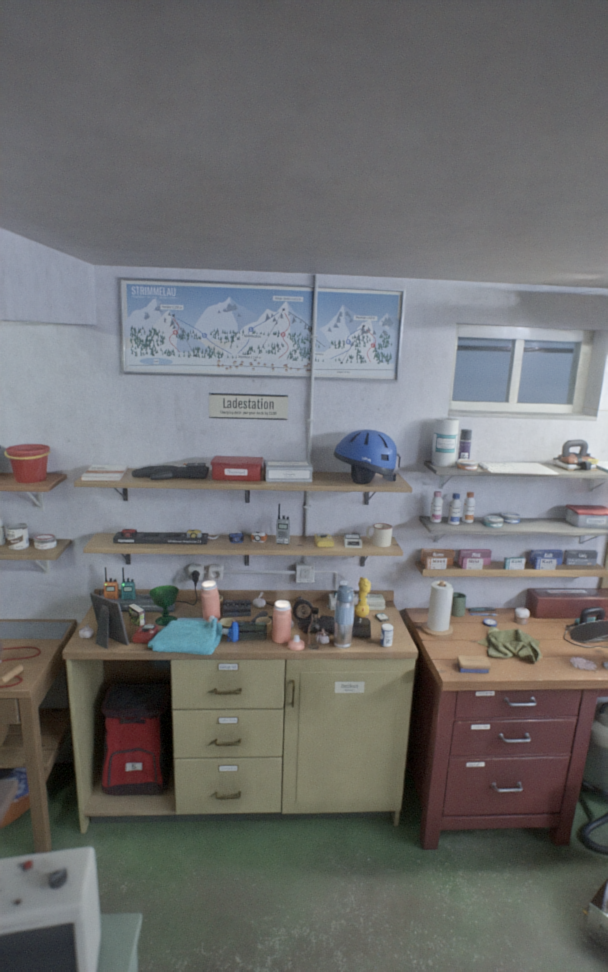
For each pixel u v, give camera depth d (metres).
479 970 2.021
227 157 0.831
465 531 2.522
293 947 2.072
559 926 2.185
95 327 2.390
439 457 2.517
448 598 2.531
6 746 2.480
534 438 2.644
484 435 2.624
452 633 2.580
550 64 0.519
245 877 2.333
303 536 2.670
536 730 2.372
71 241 1.699
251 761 2.445
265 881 2.319
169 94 0.615
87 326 2.386
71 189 1.055
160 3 0.444
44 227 1.471
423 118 0.657
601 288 2.491
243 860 2.408
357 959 2.040
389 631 2.349
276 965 2.010
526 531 2.543
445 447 2.498
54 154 0.843
